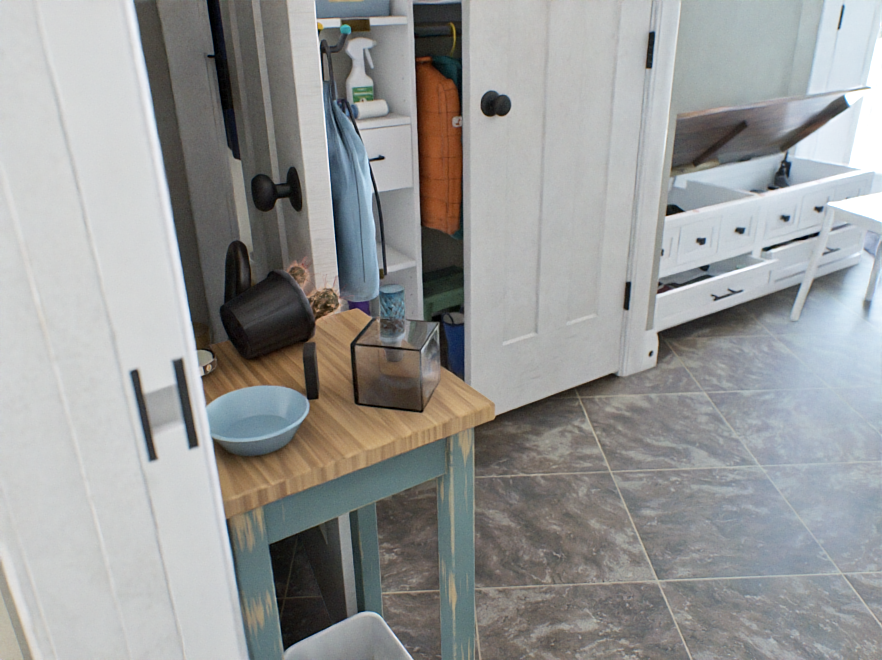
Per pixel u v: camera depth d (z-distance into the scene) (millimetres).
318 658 1186
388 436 761
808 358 2609
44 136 404
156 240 452
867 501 1881
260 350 907
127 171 430
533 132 1971
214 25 1878
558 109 1978
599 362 2433
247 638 771
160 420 508
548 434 2190
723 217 2838
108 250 439
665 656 1455
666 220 2663
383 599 1604
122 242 441
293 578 1668
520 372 2244
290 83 969
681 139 2897
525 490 1945
